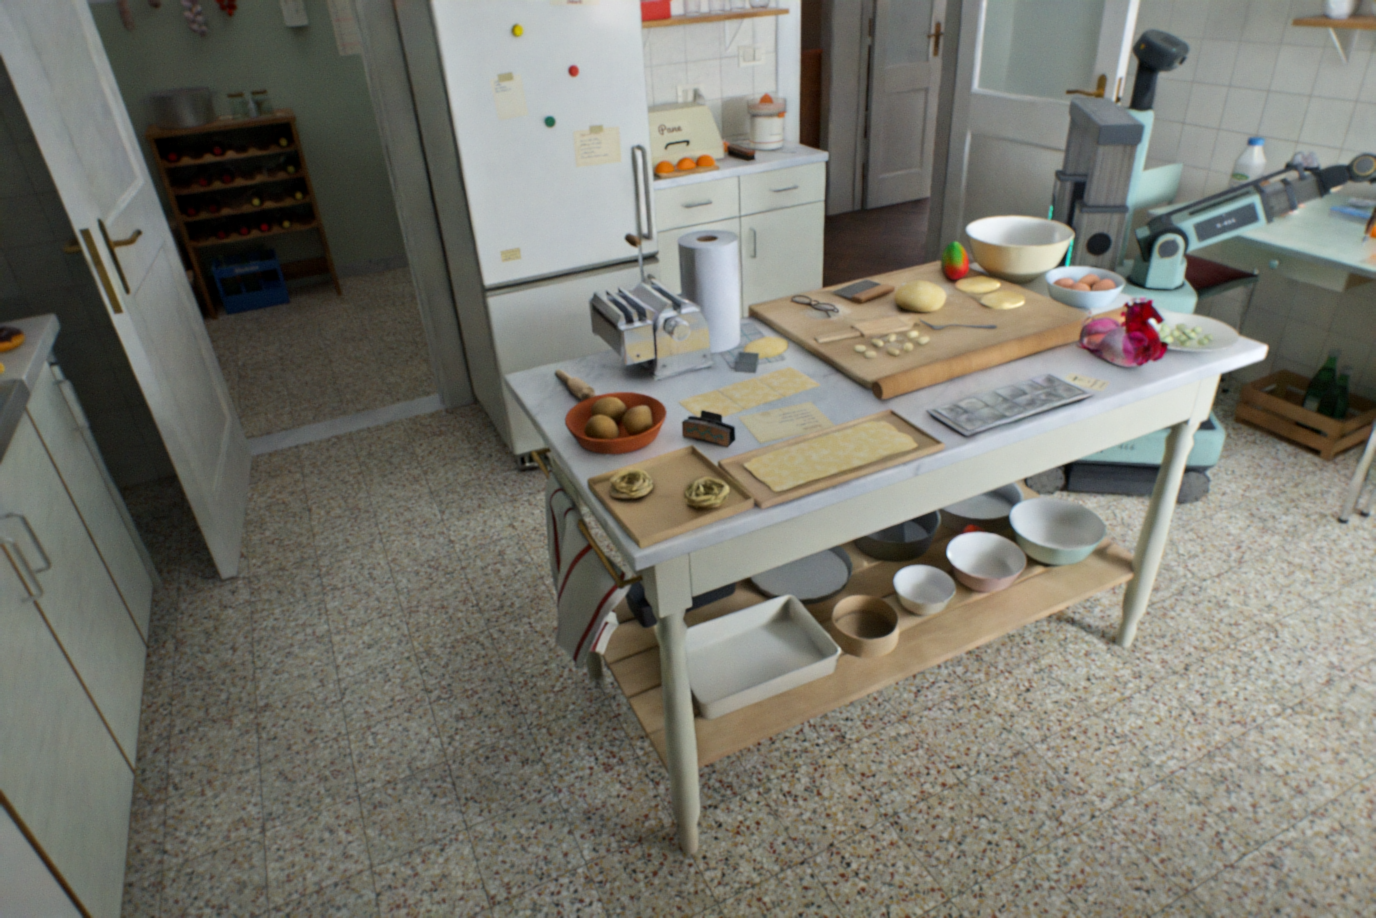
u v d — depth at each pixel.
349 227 5.000
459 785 1.938
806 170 3.310
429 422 3.460
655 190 3.079
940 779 1.883
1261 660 2.127
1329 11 2.650
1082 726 1.984
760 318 1.988
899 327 1.845
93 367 2.934
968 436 1.494
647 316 1.697
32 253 2.716
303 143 4.706
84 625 1.842
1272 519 2.614
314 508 2.959
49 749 1.506
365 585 2.579
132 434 3.083
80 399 2.960
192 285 4.580
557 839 1.807
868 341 1.813
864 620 1.982
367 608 2.486
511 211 2.608
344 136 4.778
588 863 1.756
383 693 2.194
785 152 3.329
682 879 1.715
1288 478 2.796
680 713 1.537
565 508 1.610
